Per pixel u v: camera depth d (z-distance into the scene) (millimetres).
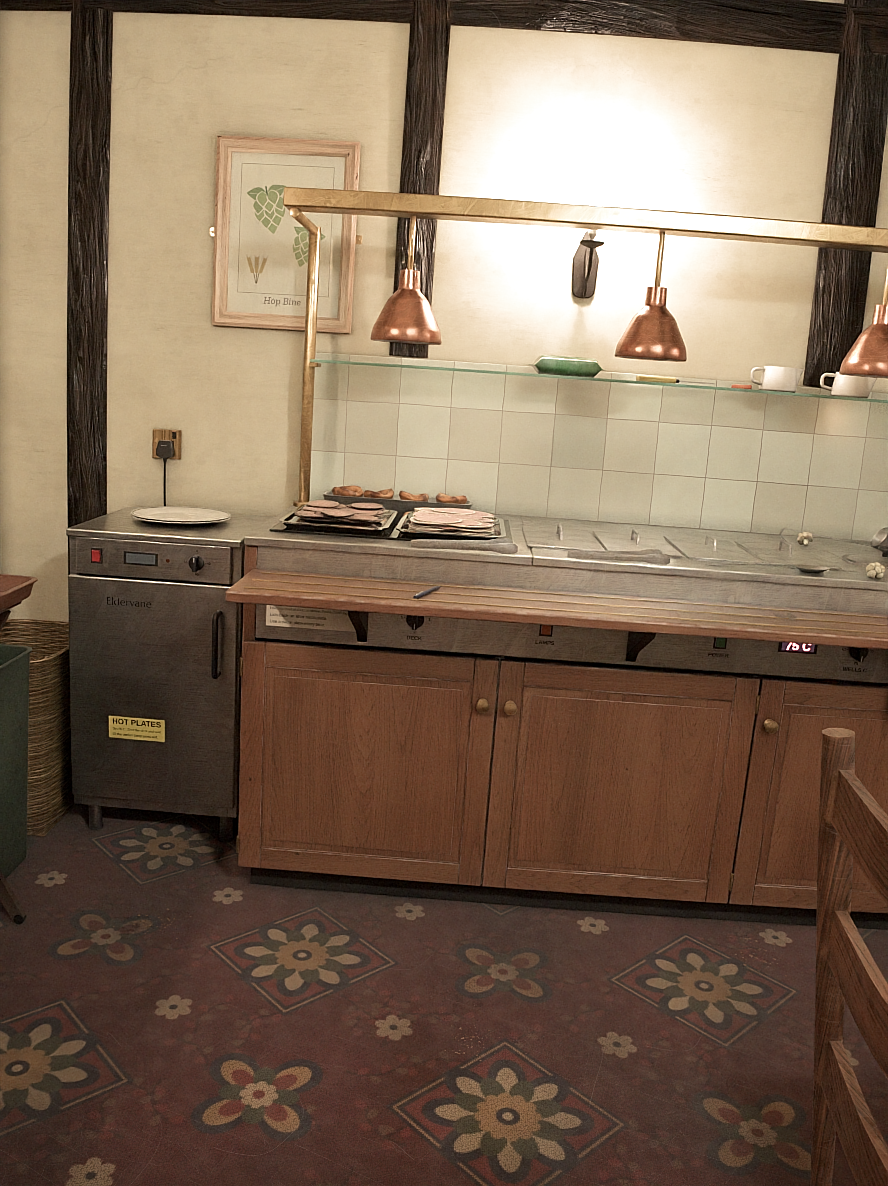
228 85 2664
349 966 2135
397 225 2718
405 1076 1800
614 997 2083
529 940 2285
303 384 2691
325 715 2280
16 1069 1733
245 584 2061
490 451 2831
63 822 2704
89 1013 1908
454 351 2787
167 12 2623
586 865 2333
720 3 2560
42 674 2542
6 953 2080
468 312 2764
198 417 2854
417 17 2598
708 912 2421
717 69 2605
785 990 2139
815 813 2282
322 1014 1964
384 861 2349
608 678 2235
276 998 2005
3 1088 1683
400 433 2831
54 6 2626
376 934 2269
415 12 2596
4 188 2742
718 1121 1726
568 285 2738
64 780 2723
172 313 2797
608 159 2665
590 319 2754
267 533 2264
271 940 2213
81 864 2485
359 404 2819
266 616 2259
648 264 2717
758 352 2753
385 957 2179
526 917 2386
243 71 2655
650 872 2331
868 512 2822
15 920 2191
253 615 2260
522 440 2821
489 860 2338
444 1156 1610
